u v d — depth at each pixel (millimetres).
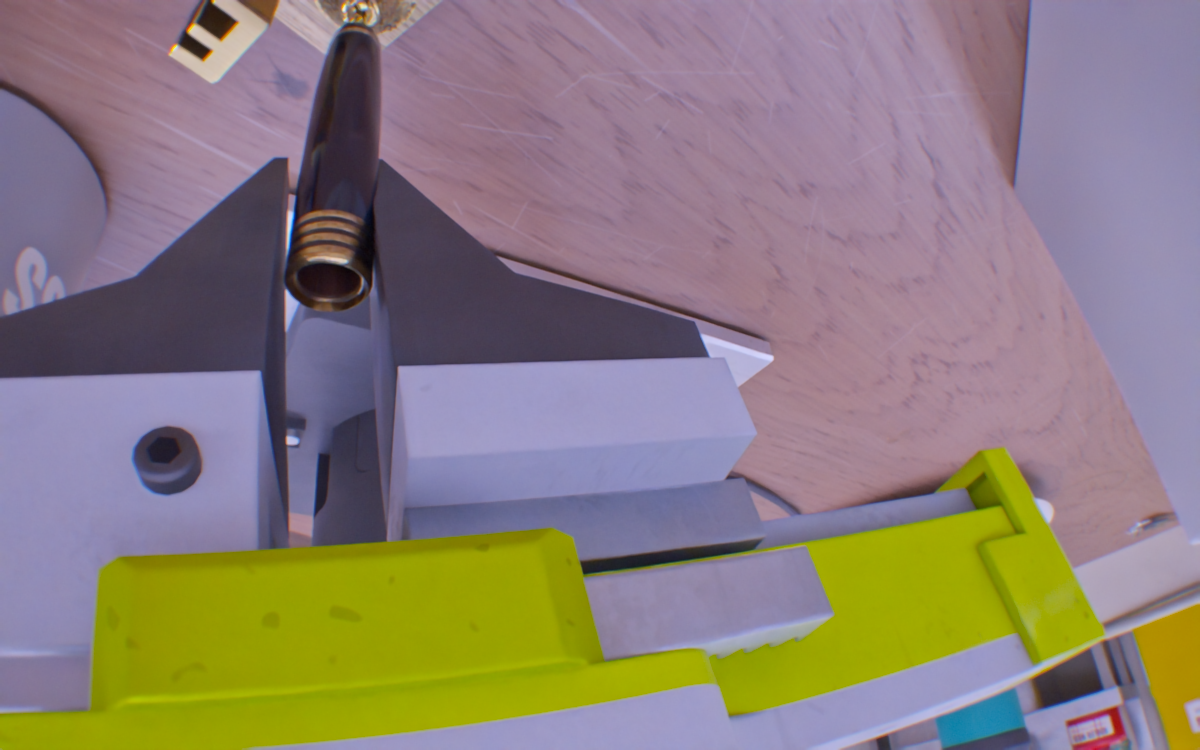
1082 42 145
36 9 136
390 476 92
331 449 250
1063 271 200
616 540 80
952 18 168
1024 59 180
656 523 83
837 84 185
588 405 78
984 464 103
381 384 98
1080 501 522
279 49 159
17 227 142
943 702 77
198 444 64
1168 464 160
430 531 75
